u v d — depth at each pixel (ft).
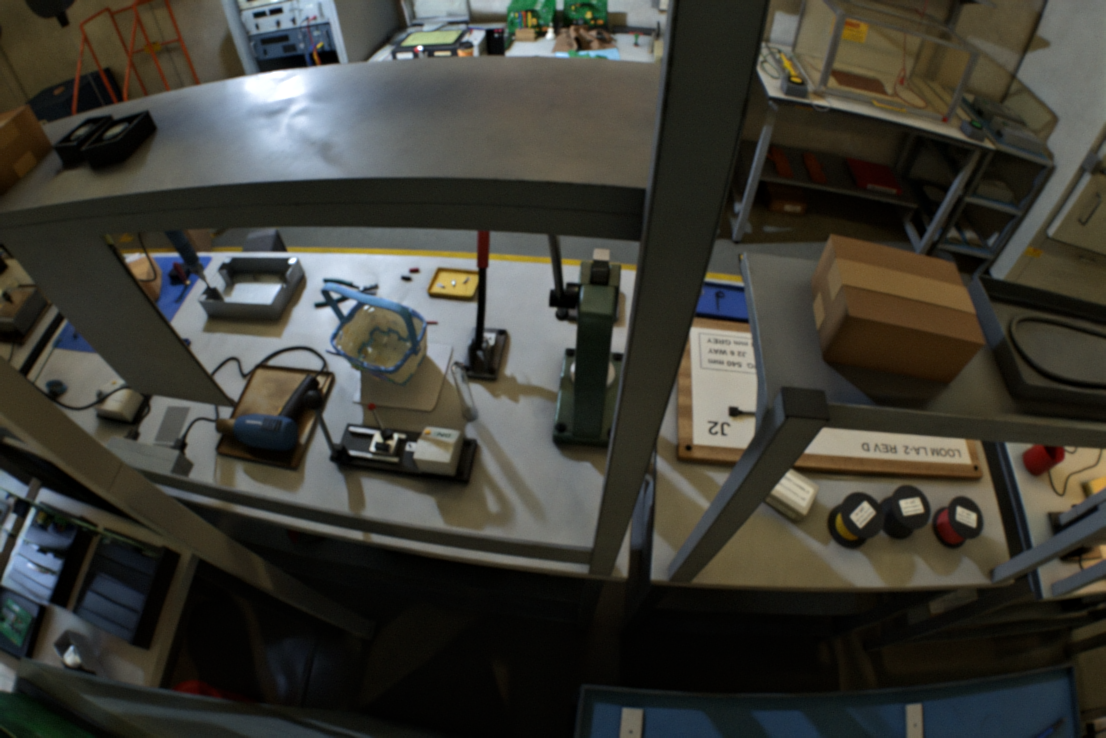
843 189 8.390
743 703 2.235
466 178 0.990
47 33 7.821
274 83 1.541
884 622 4.710
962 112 6.738
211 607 5.379
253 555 3.165
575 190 0.984
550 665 5.136
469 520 3.086
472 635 5.330
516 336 3.901
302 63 8.264
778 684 4.880
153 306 1.522
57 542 2.830
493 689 4.988
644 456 1.621
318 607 4.100
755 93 8.702
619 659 5.154
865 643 5.013
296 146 1.241
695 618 5.377
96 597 2.632
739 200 8.822
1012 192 6.931
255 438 3.201
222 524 5.028
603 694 2.303
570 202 1.009
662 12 7.758
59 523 2.835
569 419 3.361
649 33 7.660
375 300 3.096
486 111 1.290
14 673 2.255
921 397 1.519
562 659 5.171
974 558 2.759
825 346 1.602
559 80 1.401
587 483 3.216
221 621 5.289
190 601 4.910
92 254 1.297
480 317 3.540
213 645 5.109
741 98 0.686
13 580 2.654
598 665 5.124
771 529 2.996
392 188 1.025
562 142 1.182
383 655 5.177
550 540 3.009
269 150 1.242
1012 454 3.178
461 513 3.112
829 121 8.820
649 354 1.209
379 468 3.242
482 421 3.485
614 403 3.424
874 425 1.495
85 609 2.574
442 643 5.274
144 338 1.667
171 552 2.803
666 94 0.704
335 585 5.628
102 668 2.392
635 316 1.115
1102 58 4.587
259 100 1.463
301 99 1.427
